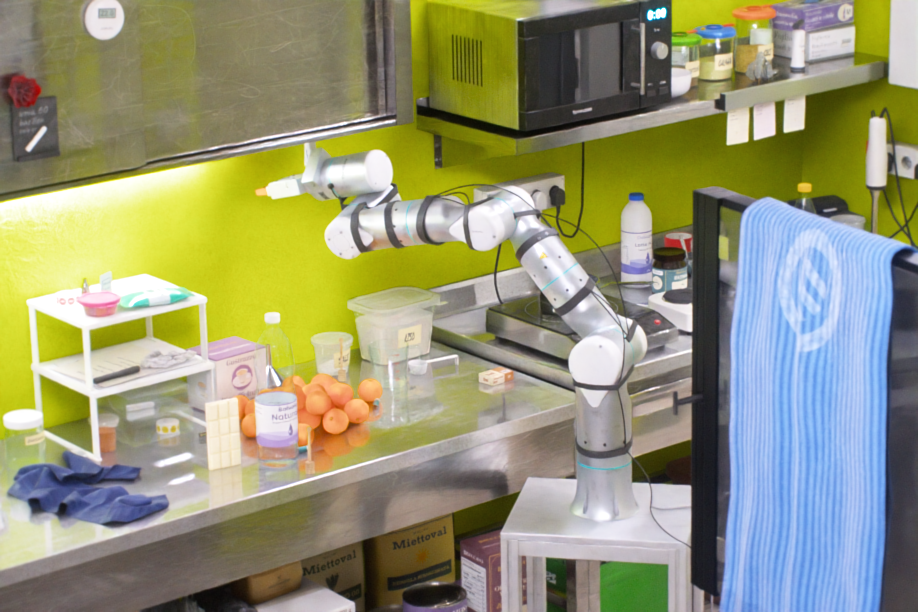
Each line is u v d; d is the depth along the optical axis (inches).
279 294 254.42
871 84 287.07
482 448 238.60
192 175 244.87
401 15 236.48
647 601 267.73
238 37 227.46
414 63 258.79
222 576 222.70
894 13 274.46
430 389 248.84
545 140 250.81
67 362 237.89
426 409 243.24
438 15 256.30
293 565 237.19
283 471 228.06
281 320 255.28
